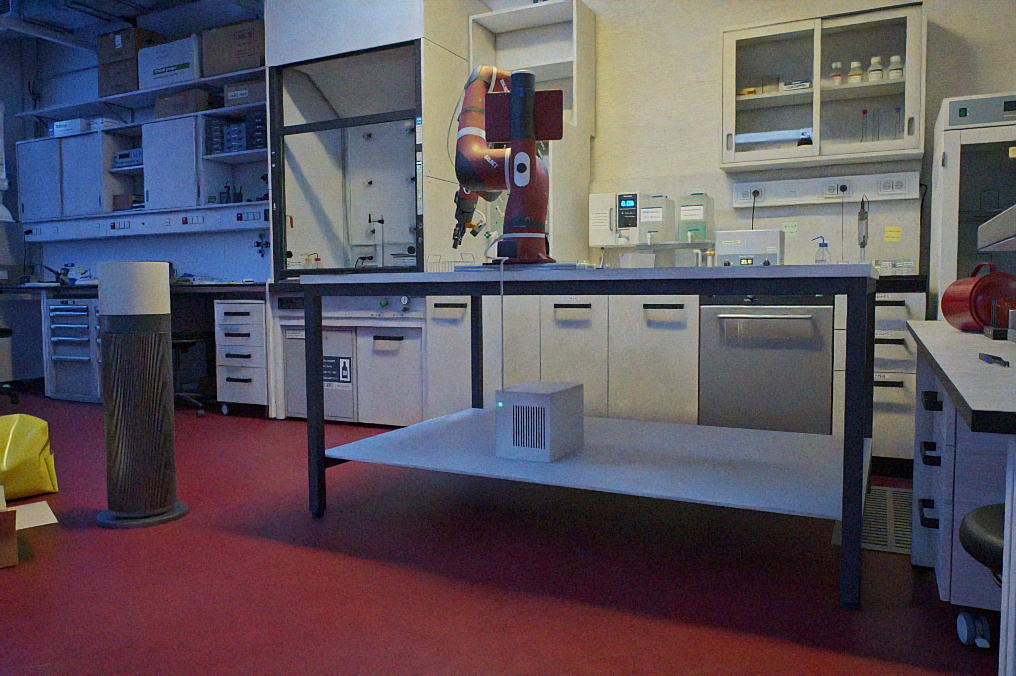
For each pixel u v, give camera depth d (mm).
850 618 1917
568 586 2141
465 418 3580
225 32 5588
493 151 2474
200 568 2298
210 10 6111
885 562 2304
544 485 3245
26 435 3063
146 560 2368
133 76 6071
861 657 1714
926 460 1883
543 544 2495
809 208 4056
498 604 2022
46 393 5979
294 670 1676
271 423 4808
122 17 6395
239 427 4674
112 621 1929
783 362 3448
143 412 2717
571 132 4332
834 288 1941
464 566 2302
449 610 1987
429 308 4296
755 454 2761
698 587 2126
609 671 1663
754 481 2377
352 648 1778
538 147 4726
